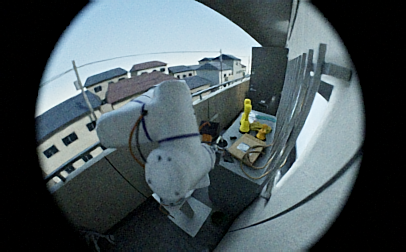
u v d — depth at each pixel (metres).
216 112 1.945
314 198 0.099
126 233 0.798
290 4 0.598
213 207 1.155
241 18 1.366
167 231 0.901
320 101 0.278
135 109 0.200
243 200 0.679
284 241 0.098
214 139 2.243
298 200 0.143
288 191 0.213
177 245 0.763
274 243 0.118
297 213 0.121
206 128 0.343
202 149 0.242
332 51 0.111
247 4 0.873
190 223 0.986
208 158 0.244
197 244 0.775
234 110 2.713
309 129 0.344
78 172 0.501
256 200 0.552
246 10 1.046
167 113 0.202
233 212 0.950
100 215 0.646
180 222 0.997
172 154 0.157
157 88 0.220
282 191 0.253
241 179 0.571
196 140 0.214
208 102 1.636
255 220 0.332
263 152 0.630
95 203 0.609
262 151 0.668
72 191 0.435
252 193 0.564
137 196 1.034
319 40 0.169
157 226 0.944
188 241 0.806
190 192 0.652
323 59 0.105
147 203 1.196
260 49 1.689
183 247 0.745
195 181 0.172
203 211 1.111
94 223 0.577
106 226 0.697
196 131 0.223
